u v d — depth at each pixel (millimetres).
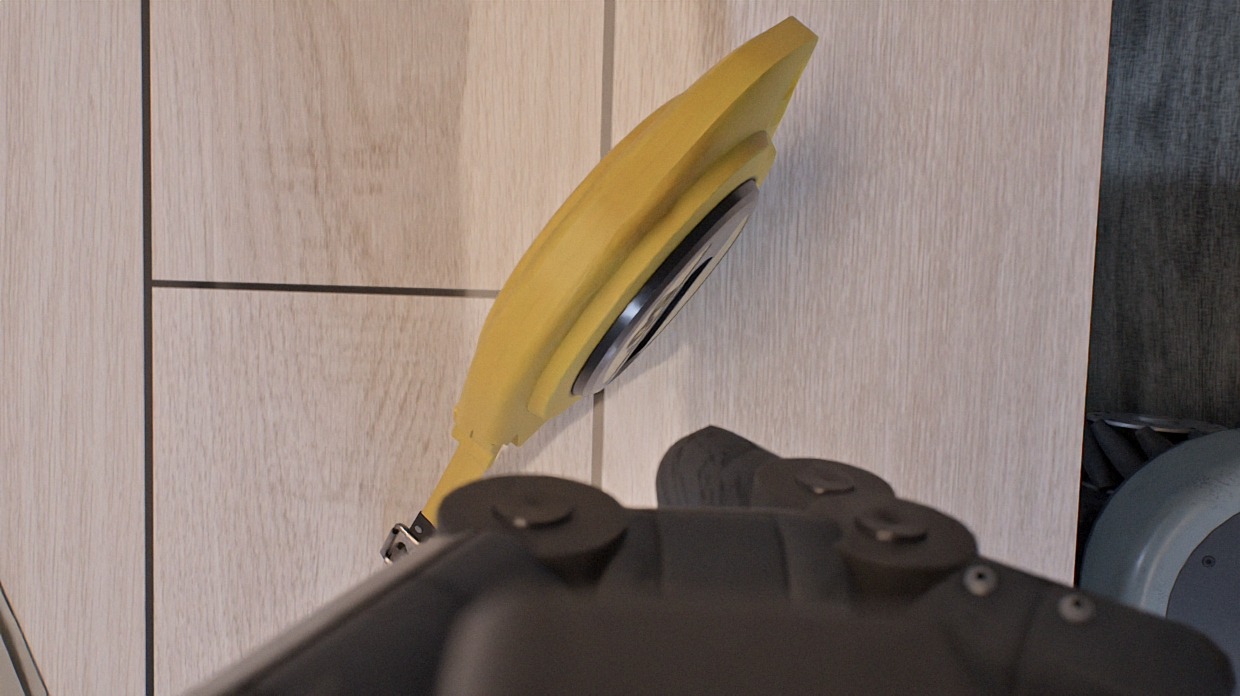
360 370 310
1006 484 274
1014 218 269
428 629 71
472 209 299
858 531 93
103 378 328
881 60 273
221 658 327
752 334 285
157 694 332
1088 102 263
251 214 314
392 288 306
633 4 285
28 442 336
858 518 95
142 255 322
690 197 199
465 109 297
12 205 331
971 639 85
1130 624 81
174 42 315
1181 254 931
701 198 200
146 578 330
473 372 210
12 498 339
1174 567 707
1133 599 719
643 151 190
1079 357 268
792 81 231
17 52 326
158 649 331
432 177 301
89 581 335
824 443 283
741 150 209
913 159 273
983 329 272
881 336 278
